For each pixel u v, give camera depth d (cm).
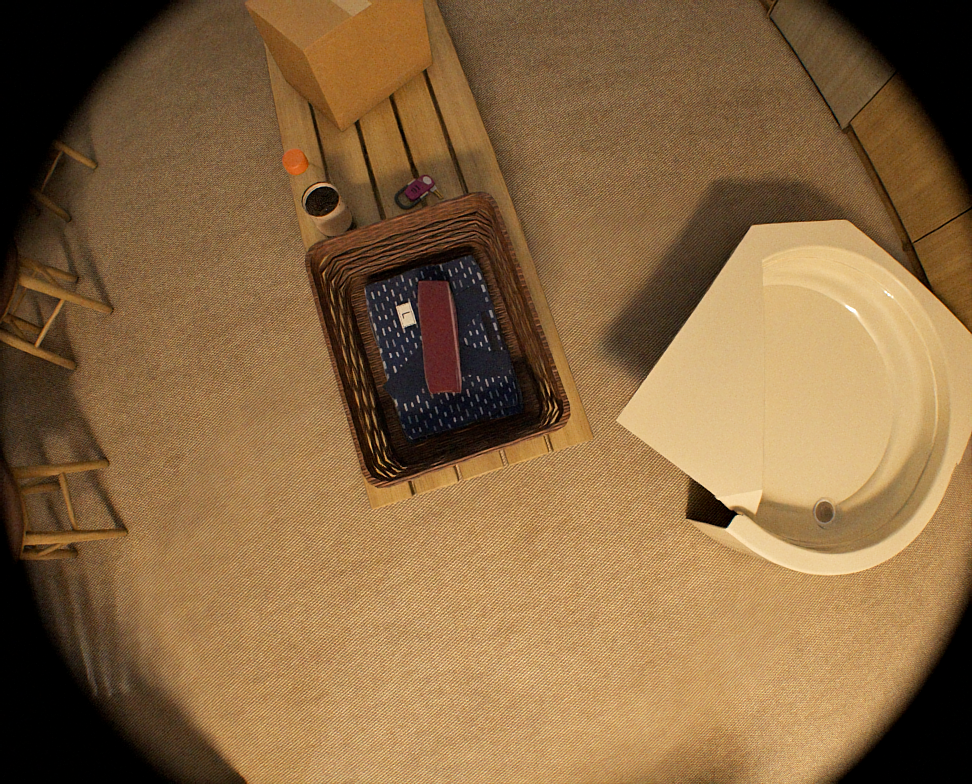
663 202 128.3
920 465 101.5
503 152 130.7
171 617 111.5
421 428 70.5
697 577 113.2
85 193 130.5
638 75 135.1
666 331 122.6
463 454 64.2
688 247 126.2
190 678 109.0
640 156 130.5
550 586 113.1
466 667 110.1
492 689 109.3
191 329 123.1
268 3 65.2
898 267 103.0
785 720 107.1
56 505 115.6
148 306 124.2
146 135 133.3
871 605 111.4
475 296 73.2
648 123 132.3
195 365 121.6
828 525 105.0
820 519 104.9
